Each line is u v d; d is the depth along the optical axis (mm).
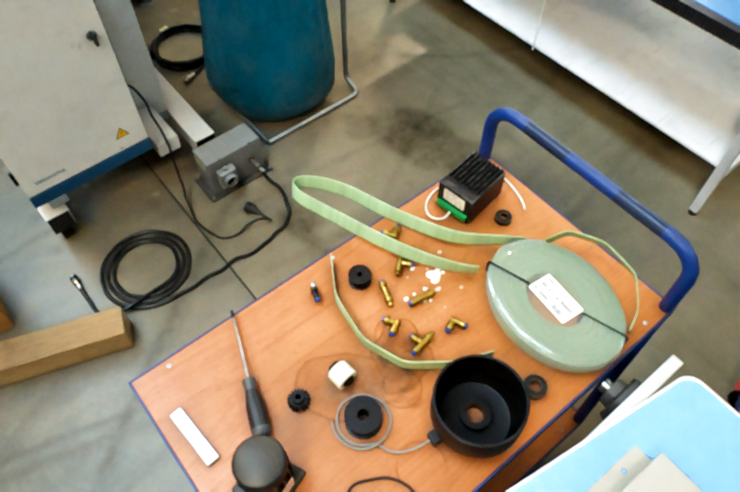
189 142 2341
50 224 2087
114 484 1757
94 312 2064
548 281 1153
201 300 2088
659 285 2112
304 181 1329
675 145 2471
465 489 980
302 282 1193
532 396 1053
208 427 1037
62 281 2132
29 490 1748
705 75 2363
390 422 1037
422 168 2409
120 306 2070
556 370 1091
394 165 2418
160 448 1814
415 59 2765
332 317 1151
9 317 2030
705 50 2444
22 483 1759
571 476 931
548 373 1088
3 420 1861
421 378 1084
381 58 2769
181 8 2981
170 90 2420
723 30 1777
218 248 2205
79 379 1933
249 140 2263
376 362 1101
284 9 2108
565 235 1208
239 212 2294
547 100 2616
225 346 1119
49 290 2112
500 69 2725
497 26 2892
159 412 1052
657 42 2472
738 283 2115
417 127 2531
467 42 2829
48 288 2117
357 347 1117
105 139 1985
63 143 1897
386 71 2721
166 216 2285
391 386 1076
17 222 2273
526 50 2796
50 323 2042
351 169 2407
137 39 2089
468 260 1220
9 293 2106
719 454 948
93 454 1804
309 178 1326
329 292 1181
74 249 2206
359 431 1002
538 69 2725
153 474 1772
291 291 1182
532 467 1584
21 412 1875
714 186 2131
